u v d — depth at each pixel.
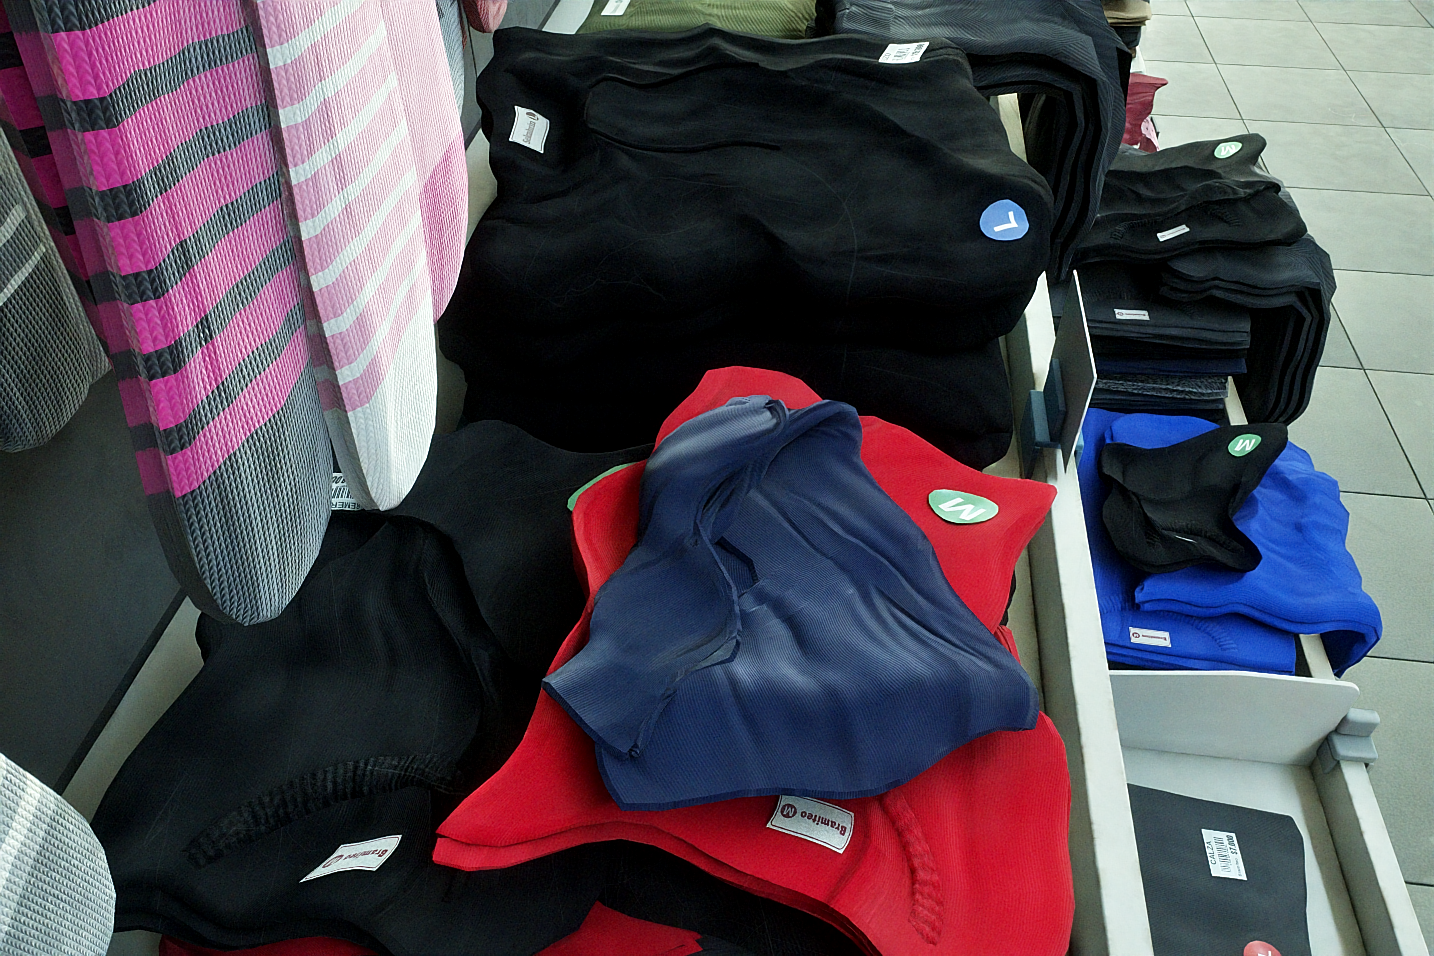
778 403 0.413
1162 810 0.803
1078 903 0.467
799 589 0.385
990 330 0.557
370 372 0.269
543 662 0.416
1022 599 0.613
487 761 0.374
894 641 0.377
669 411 0.590
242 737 0.397
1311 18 2.819
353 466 0.280
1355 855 0.777
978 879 0.347
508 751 0.381
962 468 0.488
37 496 0.490
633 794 0.319
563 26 1.213
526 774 0.330
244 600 0.234
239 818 0.368
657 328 0.547
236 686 0.410
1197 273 0.992
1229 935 0.741
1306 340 1.034
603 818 0.333
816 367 0.561
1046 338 0.705
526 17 1.143
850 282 0.516
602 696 0.335
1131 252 1.010
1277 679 0.785
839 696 0.349
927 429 0.578
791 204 0.550
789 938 0.356
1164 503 0.893
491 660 0.410
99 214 0.182
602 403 0.597
